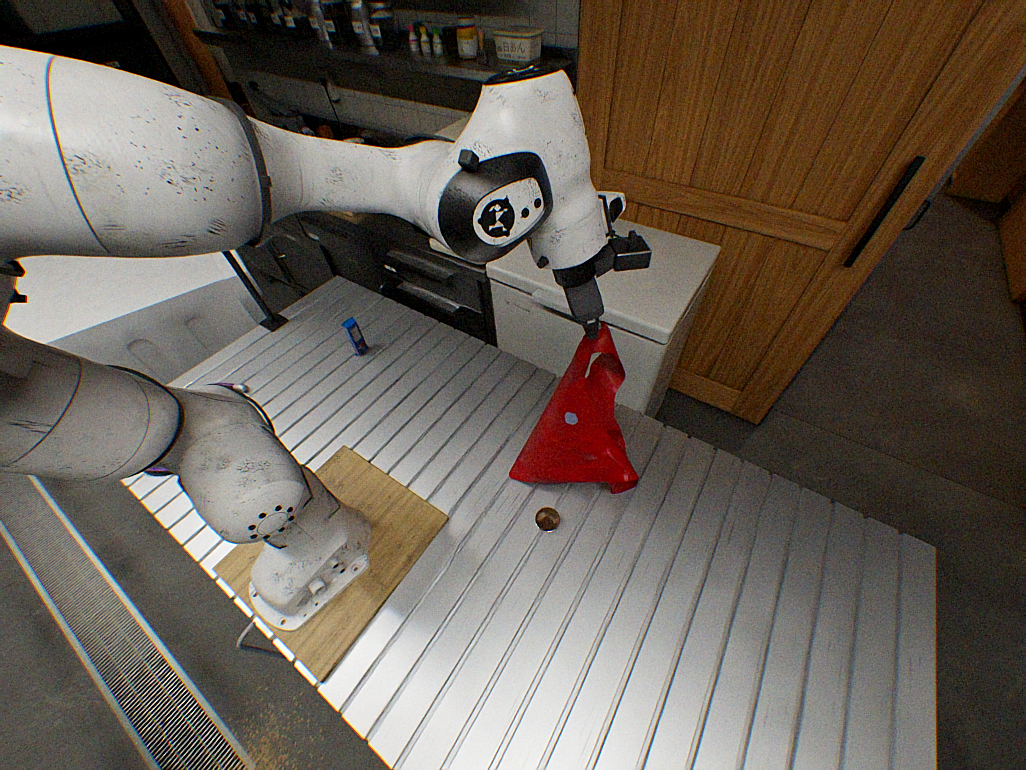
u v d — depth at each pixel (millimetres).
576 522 800
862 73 939
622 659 652
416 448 922
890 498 1581
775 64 1011
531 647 667
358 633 676
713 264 1232
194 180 239
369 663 659
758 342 1544
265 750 1153
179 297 1136
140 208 231
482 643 672
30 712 1225
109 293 1145
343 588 716
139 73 2492
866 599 698
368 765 1126
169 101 232
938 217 2939
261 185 277
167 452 426
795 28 951
